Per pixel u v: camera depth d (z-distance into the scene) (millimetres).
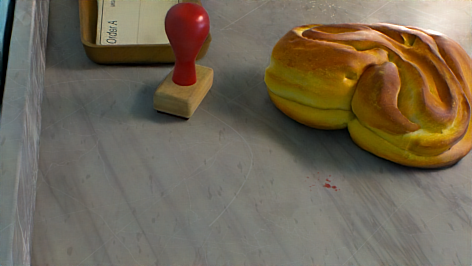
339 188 472
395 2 664
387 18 642
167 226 439
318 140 509
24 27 480
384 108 469
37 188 459
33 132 452
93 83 548
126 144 496
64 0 640
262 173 480
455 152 486
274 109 535
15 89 428
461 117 481
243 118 525
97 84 548
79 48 584
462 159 500
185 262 418
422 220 453
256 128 517
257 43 602
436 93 490
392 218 453
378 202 464
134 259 418
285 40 521
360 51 497
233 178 475
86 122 512
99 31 586
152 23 603
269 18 634
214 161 487
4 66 475
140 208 450
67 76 554
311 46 505
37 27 508
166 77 525
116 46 550
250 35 611
